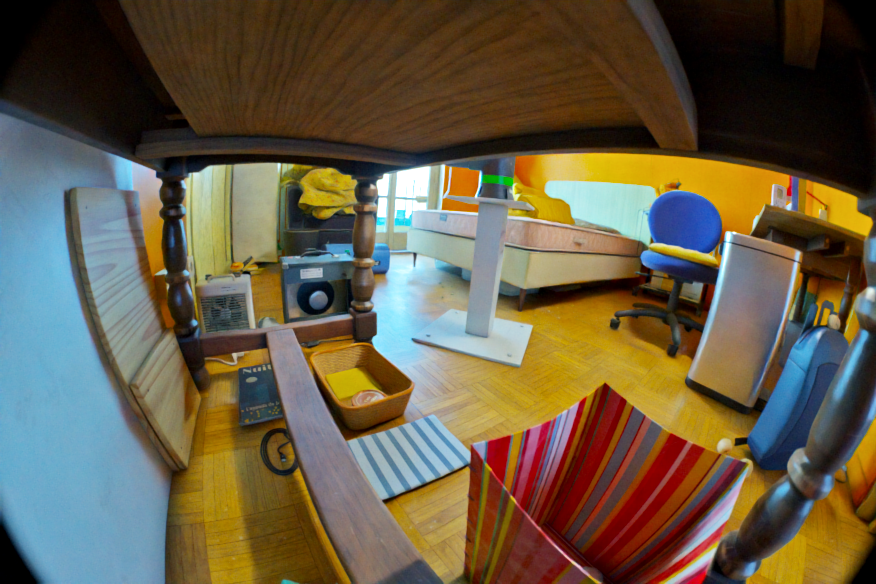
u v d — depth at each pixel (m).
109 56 0.095
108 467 0.174
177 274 0.526
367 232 0.818
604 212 2.789
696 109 0.176
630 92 0.141
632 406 0.311
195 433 0.474
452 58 0.181
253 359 0.836
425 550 0.352
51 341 0.128
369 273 0.865
